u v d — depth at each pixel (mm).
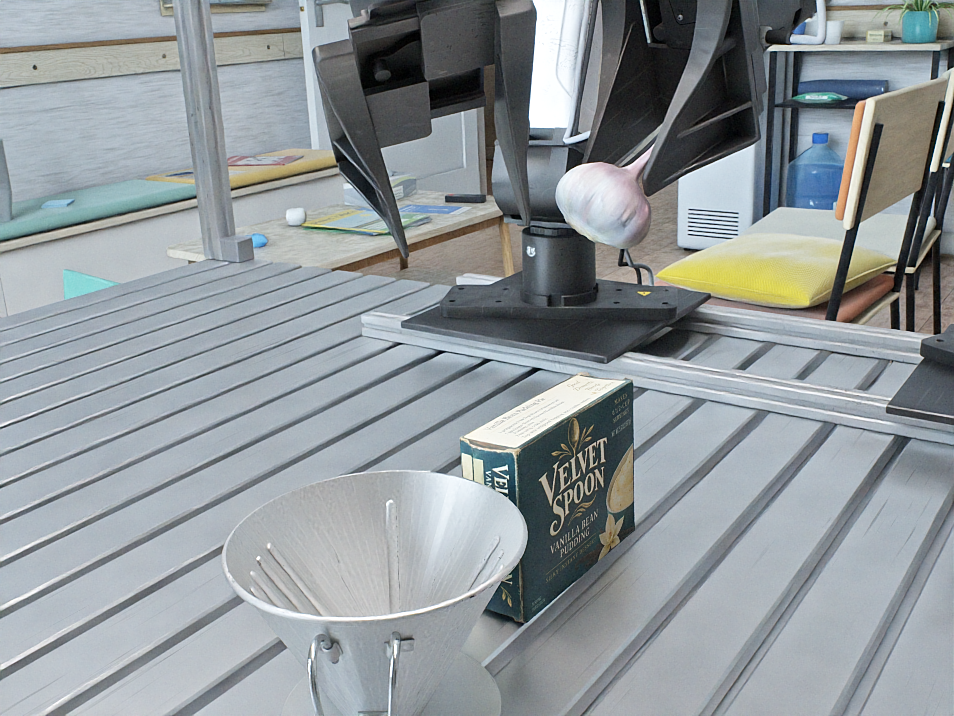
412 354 864
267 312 1004
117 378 838
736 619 477
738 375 730
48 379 843
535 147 813
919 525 552
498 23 539
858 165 1527
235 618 496
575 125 783
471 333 825
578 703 430
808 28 3801
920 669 435
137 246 3182
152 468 667
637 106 619
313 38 3985
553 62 803
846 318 1736
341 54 522
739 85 577
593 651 459
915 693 420
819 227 2359
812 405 695
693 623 476
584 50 809
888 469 645
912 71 3781
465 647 466
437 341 868
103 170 3535
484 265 4063
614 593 503
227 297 1065
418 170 4660
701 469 640
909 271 2103
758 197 3967
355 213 2901
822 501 584
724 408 722
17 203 3142
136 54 3554
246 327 959
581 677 441
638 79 614
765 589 500
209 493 628
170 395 795
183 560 551
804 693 424
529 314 856
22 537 583
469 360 843
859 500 601
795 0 608
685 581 513
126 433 733
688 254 4093
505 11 533
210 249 1232
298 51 4189
